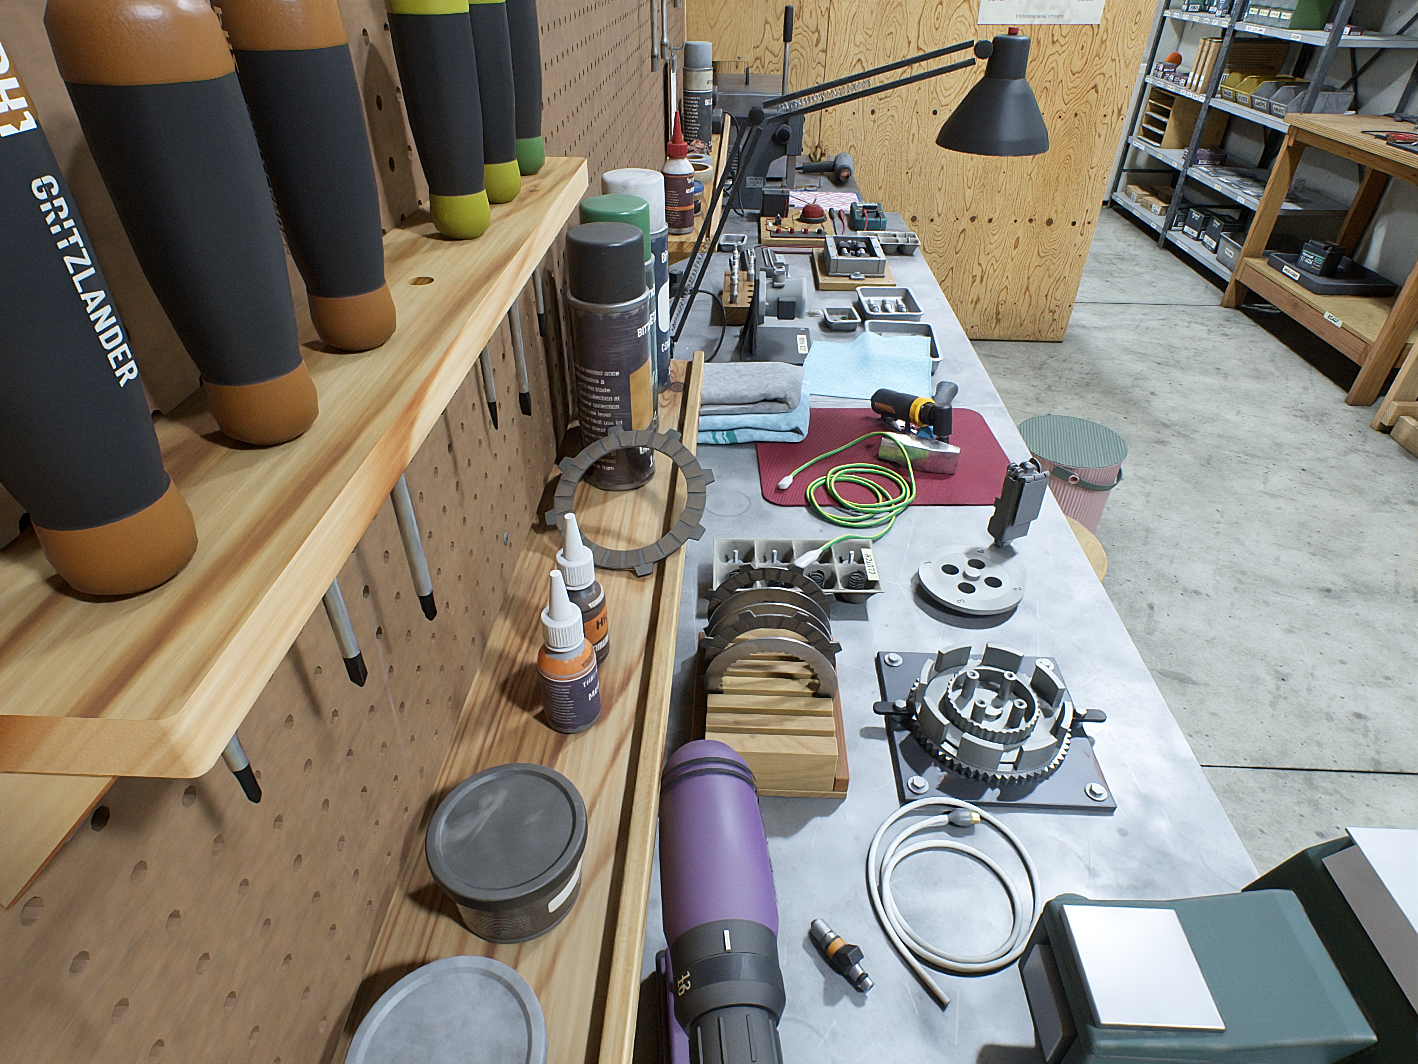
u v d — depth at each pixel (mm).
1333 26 3614
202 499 200
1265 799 1815
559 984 385
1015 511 1003
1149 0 3062
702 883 424
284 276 205
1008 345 3833
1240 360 3717
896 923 645
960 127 1123
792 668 793
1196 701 2047
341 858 352
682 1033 519
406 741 420
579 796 410
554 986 384
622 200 697
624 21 1092
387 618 392
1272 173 3891
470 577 516
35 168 129
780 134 2306
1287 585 2419
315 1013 334
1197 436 3143
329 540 198
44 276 133
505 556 594
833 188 2888
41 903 198
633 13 1177
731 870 429
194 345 200
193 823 253
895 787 757
